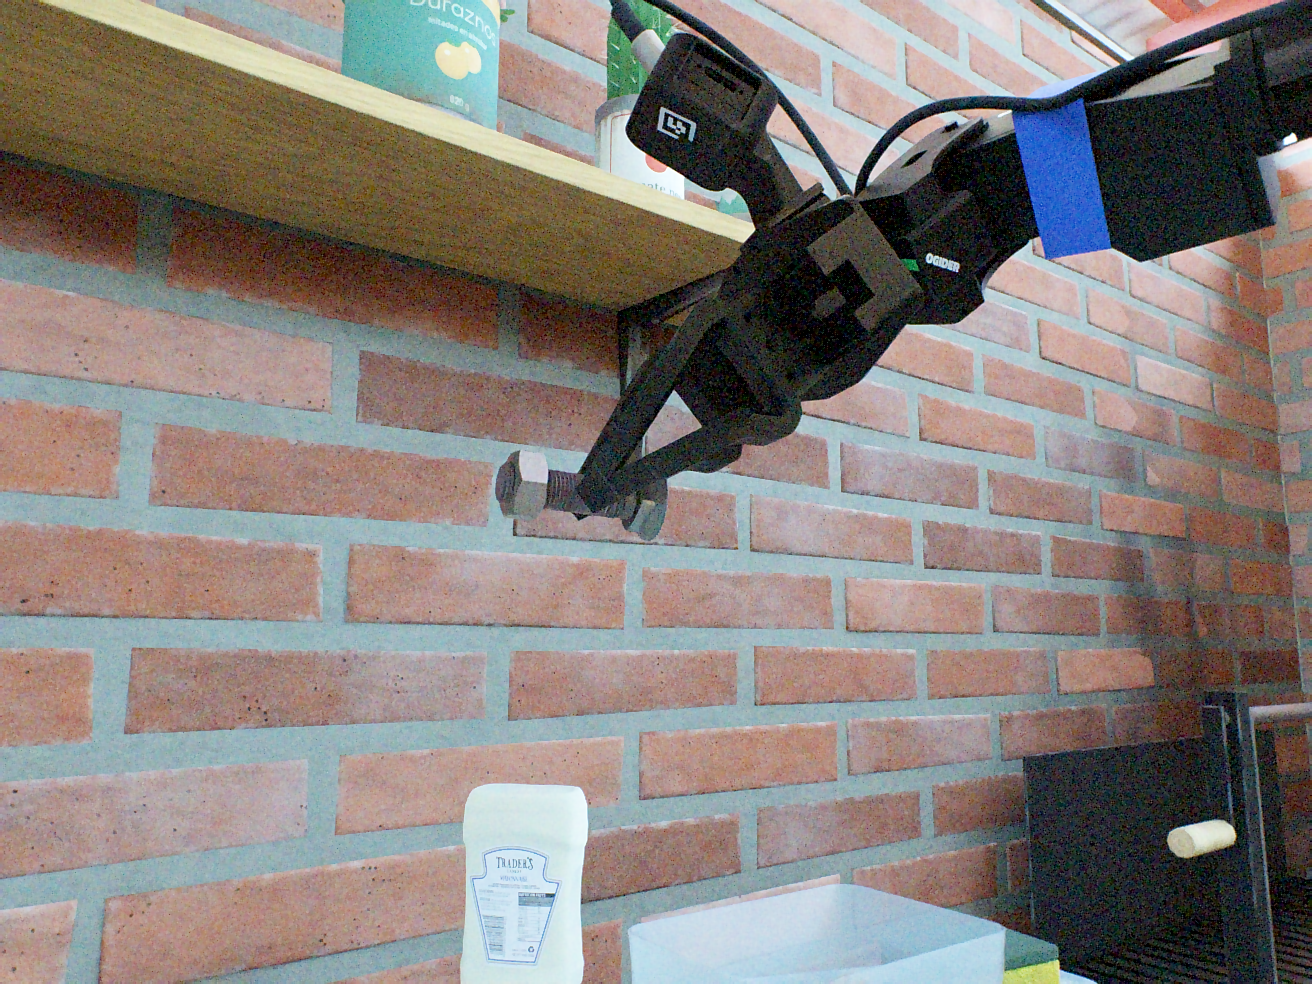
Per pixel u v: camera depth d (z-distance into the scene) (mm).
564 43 859
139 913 583
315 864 651
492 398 773
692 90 352
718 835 858
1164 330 1518
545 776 763
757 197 378
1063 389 1314
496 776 737
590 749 791
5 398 574
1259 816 897
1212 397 1600
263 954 622
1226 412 1618
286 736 649
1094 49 1480
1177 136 337
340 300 704
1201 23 1981
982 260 363
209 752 619
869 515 1036
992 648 1147
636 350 850
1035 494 1238
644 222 677
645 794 817
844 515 1011
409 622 709
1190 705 1424
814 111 1058
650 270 764
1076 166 356
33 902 555
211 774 617
